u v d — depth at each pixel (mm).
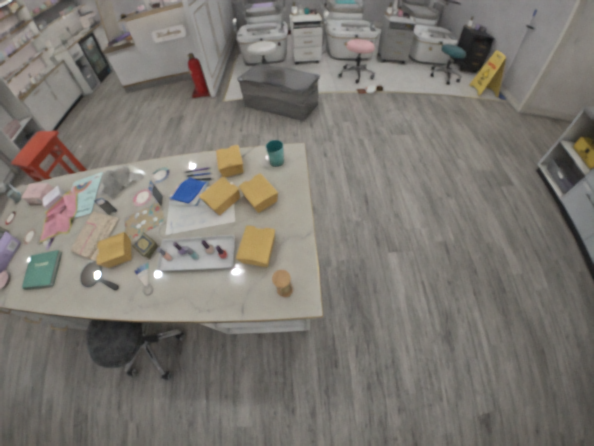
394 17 2763
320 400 1255
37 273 822
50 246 919
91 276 833
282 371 1344
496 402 1153
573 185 1803
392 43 2943
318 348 1408
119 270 858
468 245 1717
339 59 3274
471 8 2962
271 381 1315
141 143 2442
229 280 836
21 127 2186
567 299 1429
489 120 2542
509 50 2528
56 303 780
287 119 2511
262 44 2636
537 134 2452
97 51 3312
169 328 1471
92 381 1260
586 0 1209
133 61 2740
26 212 1037
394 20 2680
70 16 2832
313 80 2295
